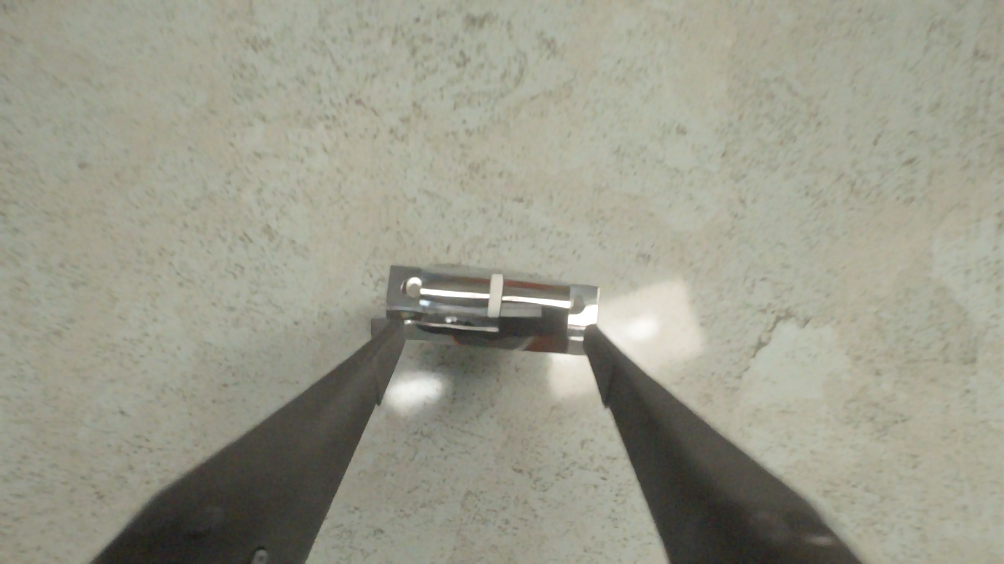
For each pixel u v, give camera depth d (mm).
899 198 203
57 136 182
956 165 205
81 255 182
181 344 184
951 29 205
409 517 189
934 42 205
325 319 188
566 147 194
